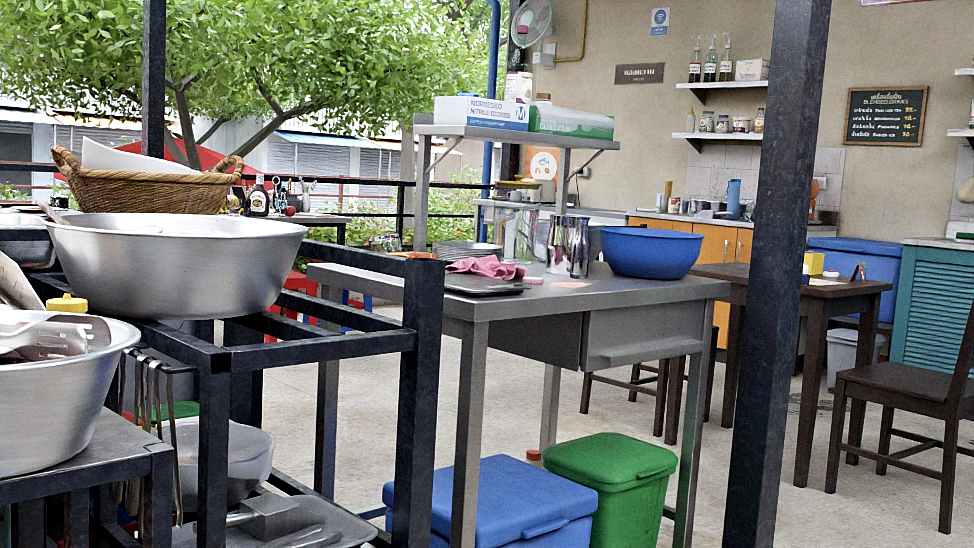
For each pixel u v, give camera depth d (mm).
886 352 5173
